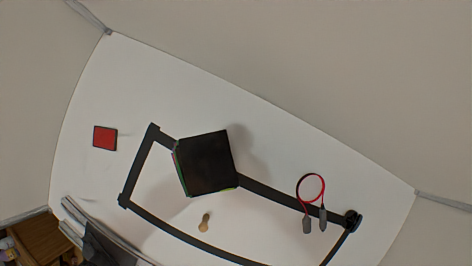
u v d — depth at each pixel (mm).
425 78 78
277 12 124
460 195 146
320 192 394
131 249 373
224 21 174
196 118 415
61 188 396
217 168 392
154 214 395
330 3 87
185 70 424
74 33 331
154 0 183
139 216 394
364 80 138
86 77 425
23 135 262
